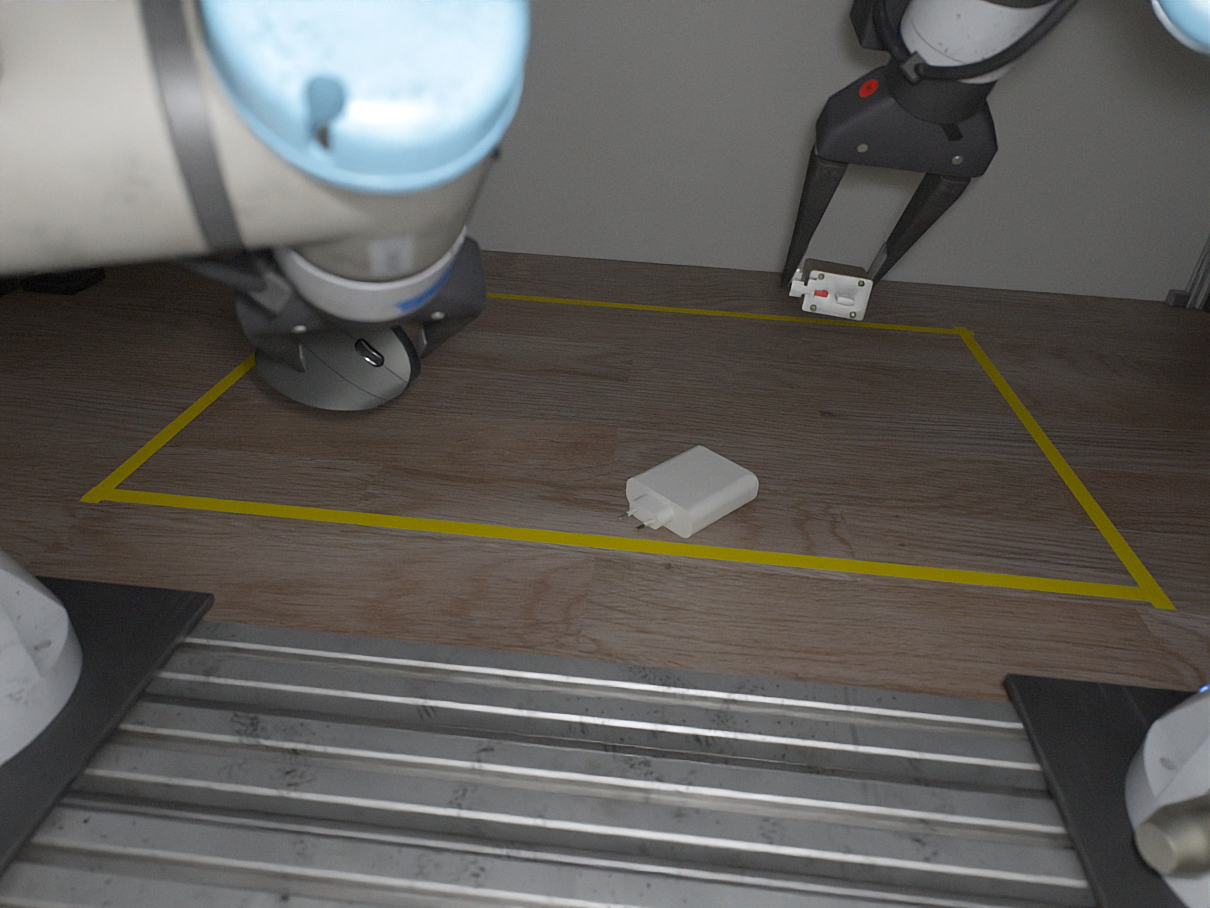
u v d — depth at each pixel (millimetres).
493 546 560
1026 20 375
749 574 547
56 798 334
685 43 952
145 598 434
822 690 409
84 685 382
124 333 826
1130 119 951
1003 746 384
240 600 503
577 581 533
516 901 314
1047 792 392
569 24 953
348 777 354
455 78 155
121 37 151
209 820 361
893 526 602
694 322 922
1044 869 332
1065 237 1028
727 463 619
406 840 356
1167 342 938
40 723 358
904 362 855
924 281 1074
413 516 585
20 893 305
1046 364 868
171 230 172
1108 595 545
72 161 154
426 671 414
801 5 921
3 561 360
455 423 702
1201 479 680
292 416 699
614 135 1014
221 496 595
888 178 1010
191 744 372
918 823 354
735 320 933
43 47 147
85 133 153
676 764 367
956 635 506
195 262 240
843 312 576
